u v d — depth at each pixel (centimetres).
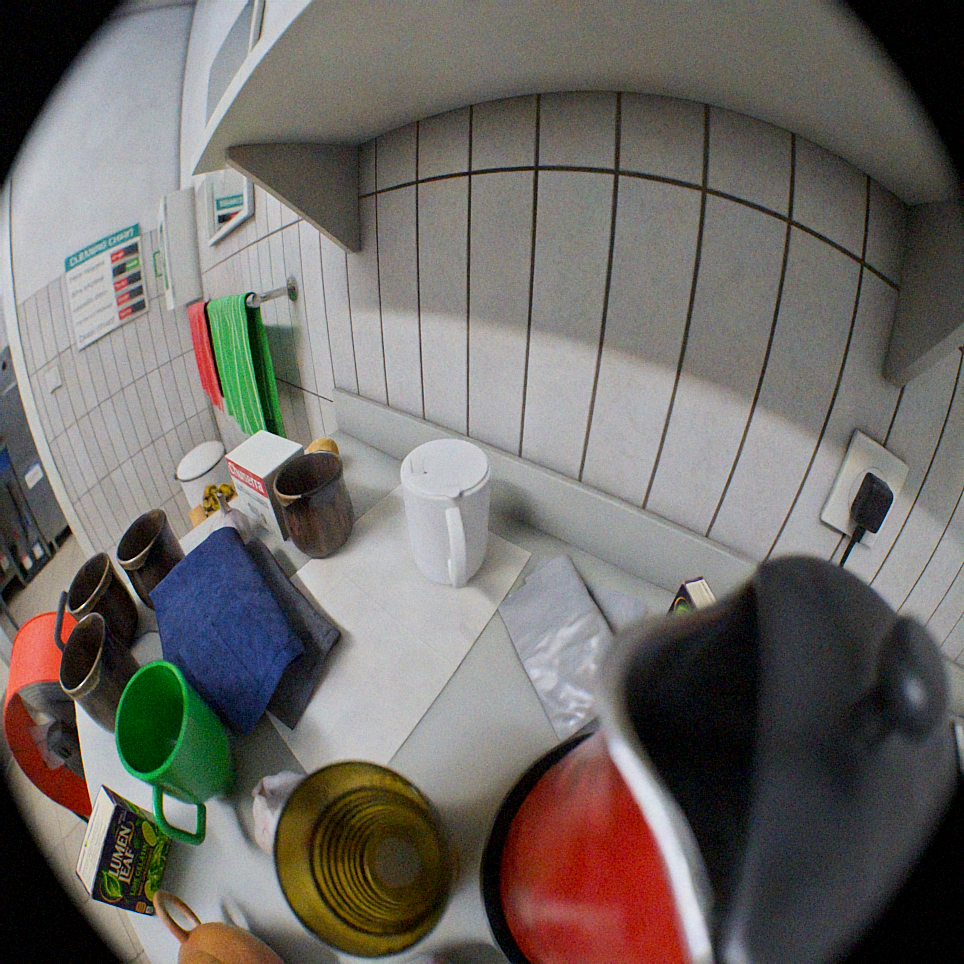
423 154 28.6
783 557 6.7
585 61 13.5
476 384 38.6
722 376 22.9
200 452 119.3
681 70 10.7
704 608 6.6
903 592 13.9
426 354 40.9
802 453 20.2
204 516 103.9
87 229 45.1
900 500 13.3
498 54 14.1
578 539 37.5
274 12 22.9
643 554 33.1
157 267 88.6
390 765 20.3
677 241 20.6
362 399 51.0
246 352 52.2
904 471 12.1
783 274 16.2
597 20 8.8
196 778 11.3
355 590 32.5
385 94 19.2
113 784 9.6
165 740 13.6
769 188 13.8
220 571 24.8
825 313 14.8
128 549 23.5
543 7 8.6
